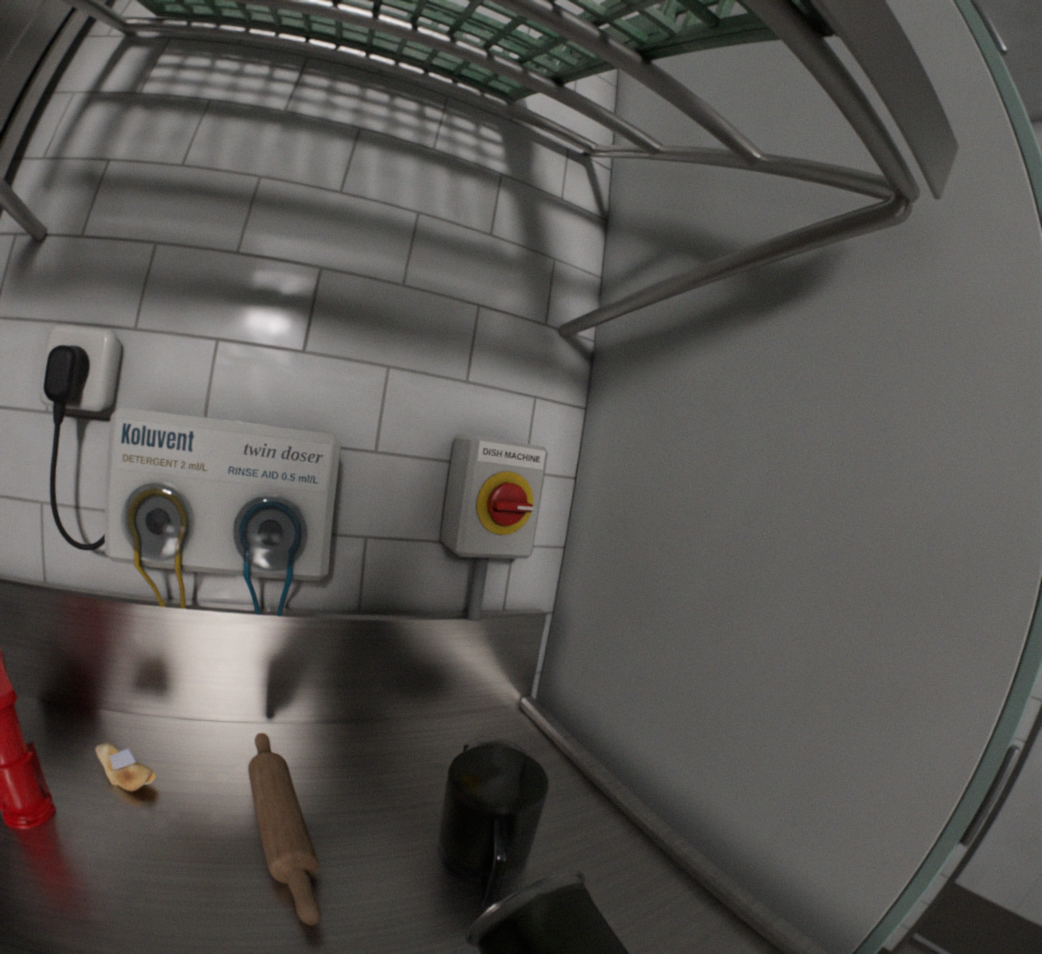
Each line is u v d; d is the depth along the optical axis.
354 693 0.502
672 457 0.469
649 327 0.515
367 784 0.397
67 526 0.355
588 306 0.610
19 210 0.234
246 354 0.430
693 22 0.191
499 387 0.565
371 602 0.525
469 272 0.528
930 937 0.467
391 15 0.272
